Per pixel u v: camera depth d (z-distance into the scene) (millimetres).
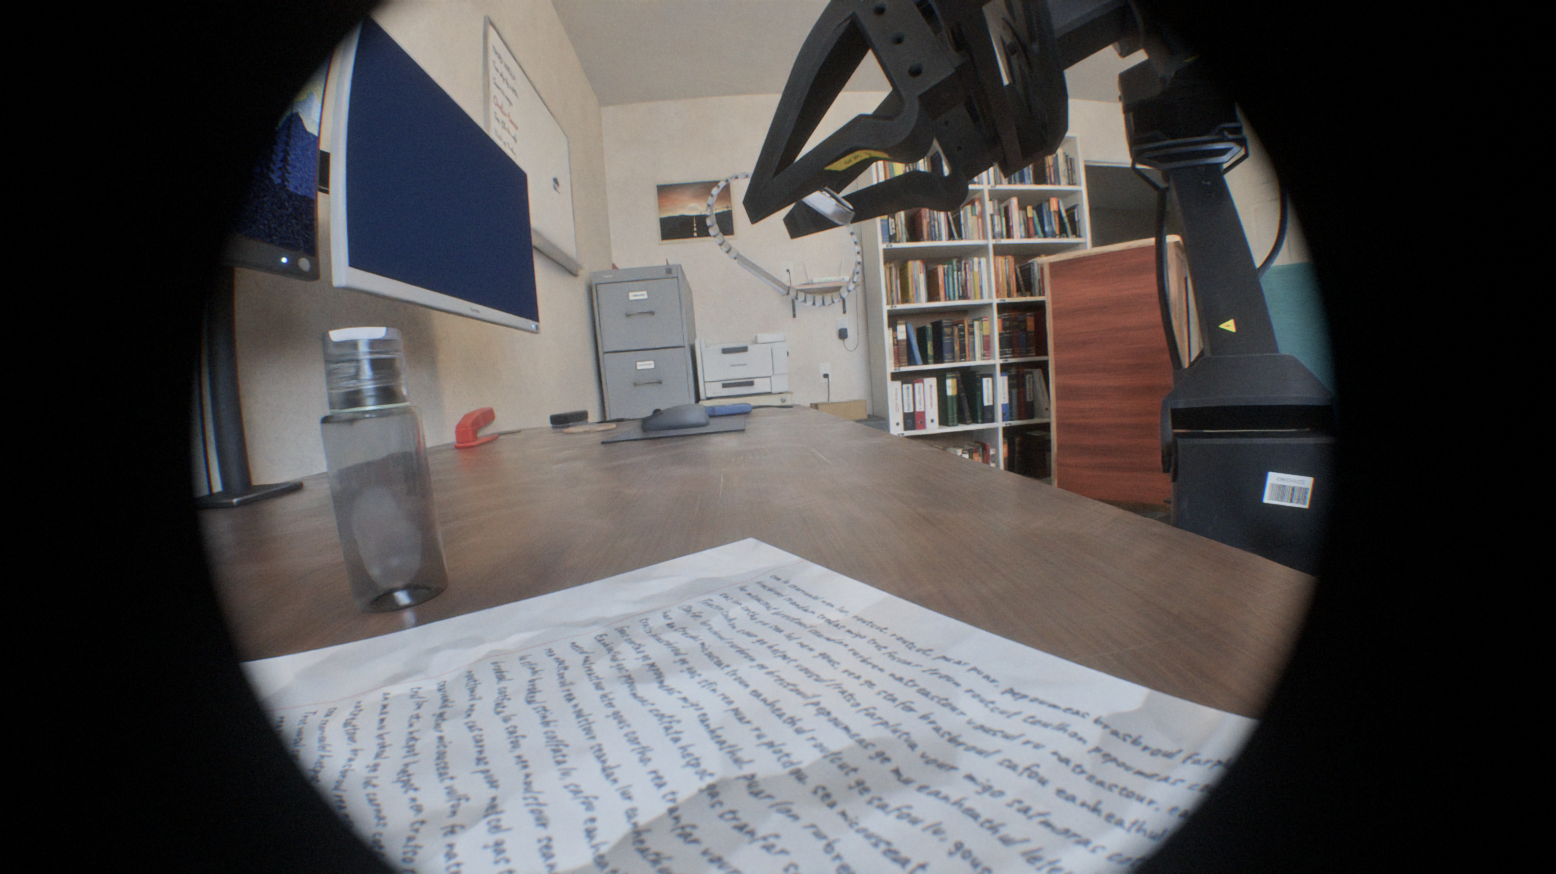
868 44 139
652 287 2176
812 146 2815
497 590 178
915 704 96
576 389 1953
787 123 165
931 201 200
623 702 104
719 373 2282
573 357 1948
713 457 464
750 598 154
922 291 2646
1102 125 2913
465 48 1122
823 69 152
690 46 2258
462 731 94
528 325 909
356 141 442
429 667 121
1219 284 285
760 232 2845
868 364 2962
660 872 62
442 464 595
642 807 74
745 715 97
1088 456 2210
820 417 797
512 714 100
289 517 331
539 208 1635
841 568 175
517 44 1474
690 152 2774
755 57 2397
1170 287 1871
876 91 2801
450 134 639
